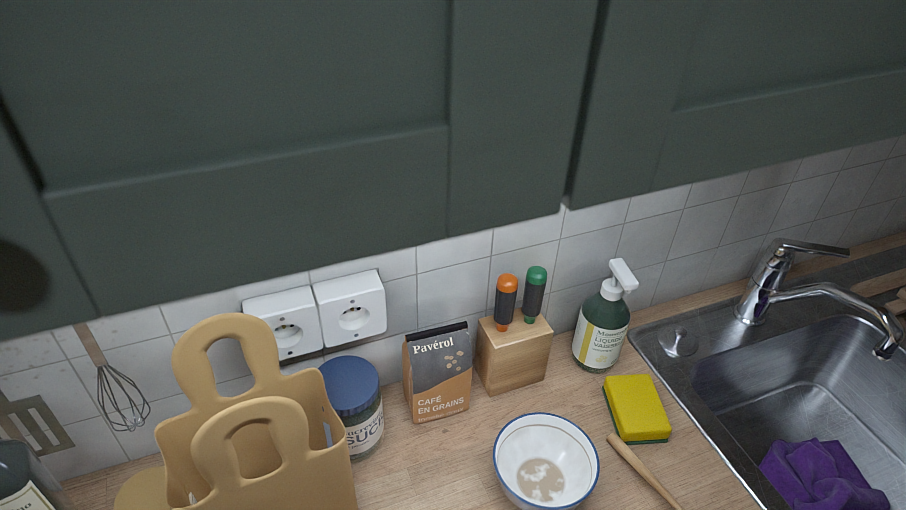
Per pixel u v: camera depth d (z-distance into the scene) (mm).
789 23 334
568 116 306
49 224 242
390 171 287
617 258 856
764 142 379
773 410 1117
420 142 283
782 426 1092
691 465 841
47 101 221
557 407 906
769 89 358
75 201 240
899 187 1134
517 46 270
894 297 1113
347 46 250
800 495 986
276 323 715
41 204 236
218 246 278
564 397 920
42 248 247
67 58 215
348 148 271
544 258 878
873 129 414
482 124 290
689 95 340
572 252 893
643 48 297
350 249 308
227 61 236
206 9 221
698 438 874
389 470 822
